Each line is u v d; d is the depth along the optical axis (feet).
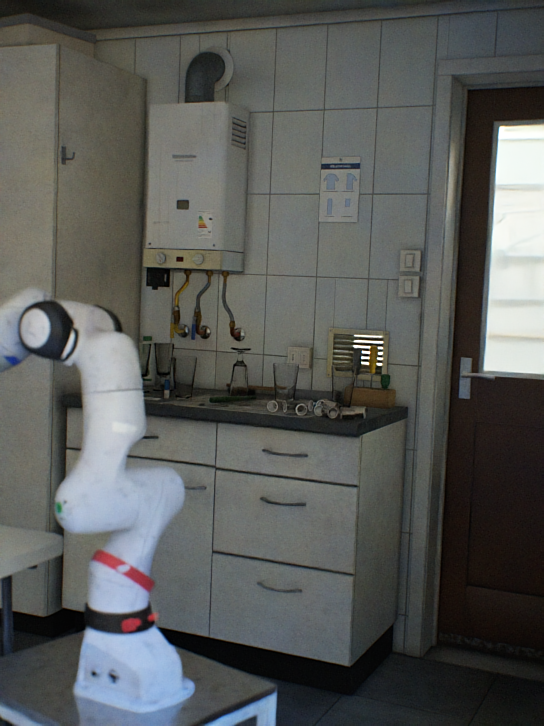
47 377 11.233
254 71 12.032
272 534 10.403
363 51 11.456
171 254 11.886
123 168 12.292
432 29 11.113
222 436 10.579
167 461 10.899
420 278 11.307
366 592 10.500
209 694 5.717
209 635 10.811
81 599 11.458
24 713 5.464
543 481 11.454
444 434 11.753
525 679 11.066
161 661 5.631
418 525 11.470
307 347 11.957
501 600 11.692
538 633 11.538
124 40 12.752
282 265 12.030
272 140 11.992
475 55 10.935
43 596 11.434
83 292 11.694
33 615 11.796
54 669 5.994
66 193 11.257
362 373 11.859
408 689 10.636
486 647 11.784
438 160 11.126
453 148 11.237
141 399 5.796
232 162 11.715
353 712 10.003
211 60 11.895
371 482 10.391
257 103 12.040
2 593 7.034
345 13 11.477
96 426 5.667
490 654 11.774
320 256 11.820
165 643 5.770
